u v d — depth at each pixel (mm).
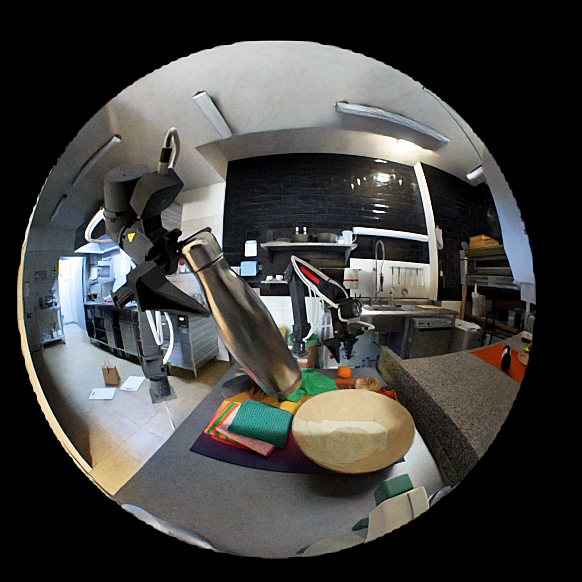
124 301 145
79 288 3176
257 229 2438
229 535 86
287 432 350
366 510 122
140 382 1744
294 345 843
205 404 460
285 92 812
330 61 362
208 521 111
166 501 126
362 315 1752
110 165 1199
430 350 1556
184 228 2607
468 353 586
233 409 425
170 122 965
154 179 122
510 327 779
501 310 1309
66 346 2010
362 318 2051
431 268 2051
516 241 69
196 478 208
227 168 2404
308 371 649
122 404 1253
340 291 636
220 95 786
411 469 179
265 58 391
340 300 618
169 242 186
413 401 387
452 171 1514
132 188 138
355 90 656
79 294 3200
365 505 135
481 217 1562
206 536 69
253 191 2390
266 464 266
